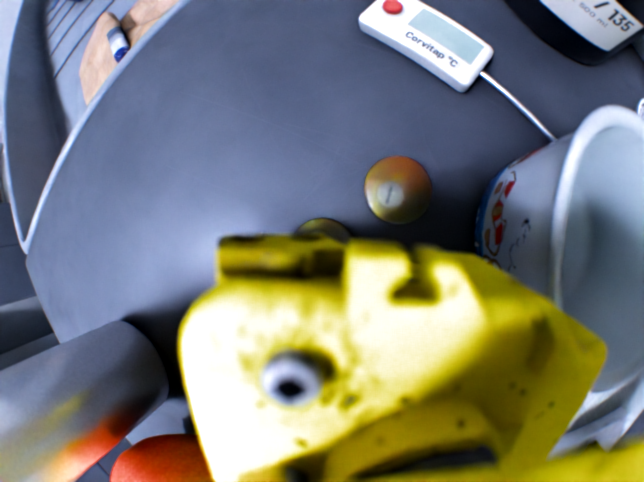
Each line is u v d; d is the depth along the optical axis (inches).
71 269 6.78
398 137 5.03
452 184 4.97
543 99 4.37
